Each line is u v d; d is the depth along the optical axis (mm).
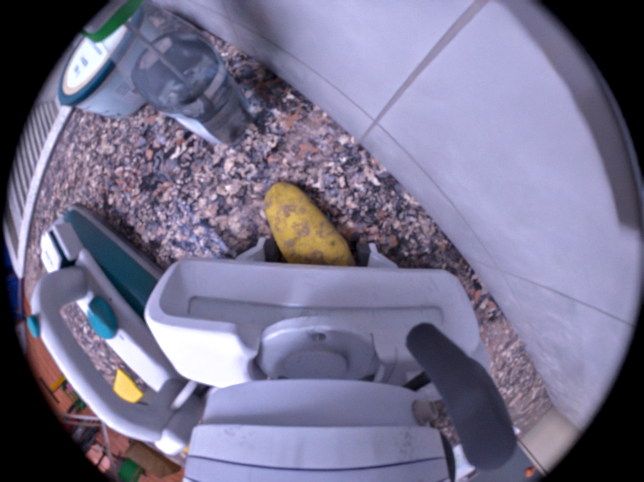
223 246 213
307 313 128
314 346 107
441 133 104
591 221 51
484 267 195
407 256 224
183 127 194
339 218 215
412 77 84
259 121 199
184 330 94
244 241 213
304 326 101
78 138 180
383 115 133
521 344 255
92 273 143
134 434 89
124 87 138
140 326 154
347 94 141
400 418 58
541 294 125
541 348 188
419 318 128
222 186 205
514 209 98
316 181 210
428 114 99
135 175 196
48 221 189
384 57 84
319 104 191
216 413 60
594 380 88
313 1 72
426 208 209
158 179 199
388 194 215
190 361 104
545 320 141
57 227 126
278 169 207
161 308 104
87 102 116
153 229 206
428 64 70
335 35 90
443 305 134
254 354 100
